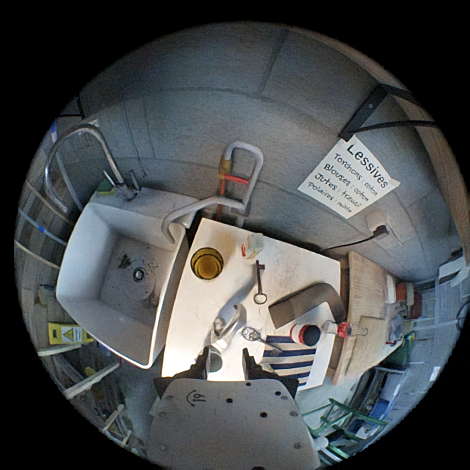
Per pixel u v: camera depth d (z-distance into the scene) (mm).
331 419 722
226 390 66
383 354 385
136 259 577
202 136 219
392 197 202
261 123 179
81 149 144
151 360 236
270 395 61
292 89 101
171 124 183
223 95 129
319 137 173
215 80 98
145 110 132
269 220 480
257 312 364
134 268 561
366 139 127
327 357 357
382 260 509
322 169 237
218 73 84
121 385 523
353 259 496
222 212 492
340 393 962
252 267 403
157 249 625
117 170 239
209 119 179
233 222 544
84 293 333
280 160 251
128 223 437
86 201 517
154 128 185
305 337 290
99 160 232
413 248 308
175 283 416
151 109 135
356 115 94
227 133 209
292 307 368
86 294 346
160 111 146
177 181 364
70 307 191
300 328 326
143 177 347
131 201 360
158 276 587
